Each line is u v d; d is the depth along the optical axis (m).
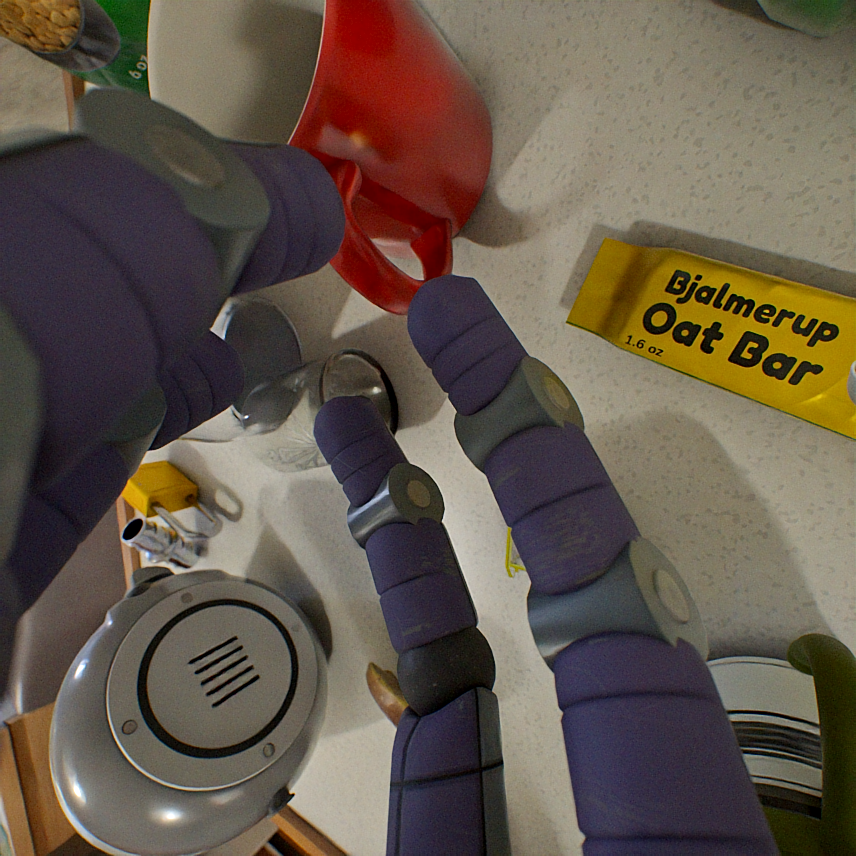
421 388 0.215
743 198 0.139
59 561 0.064
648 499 0.168
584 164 0.161
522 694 0.214
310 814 0.335
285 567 0.298
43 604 0.759
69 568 0.753
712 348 0.133
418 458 0.223
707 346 0.133
